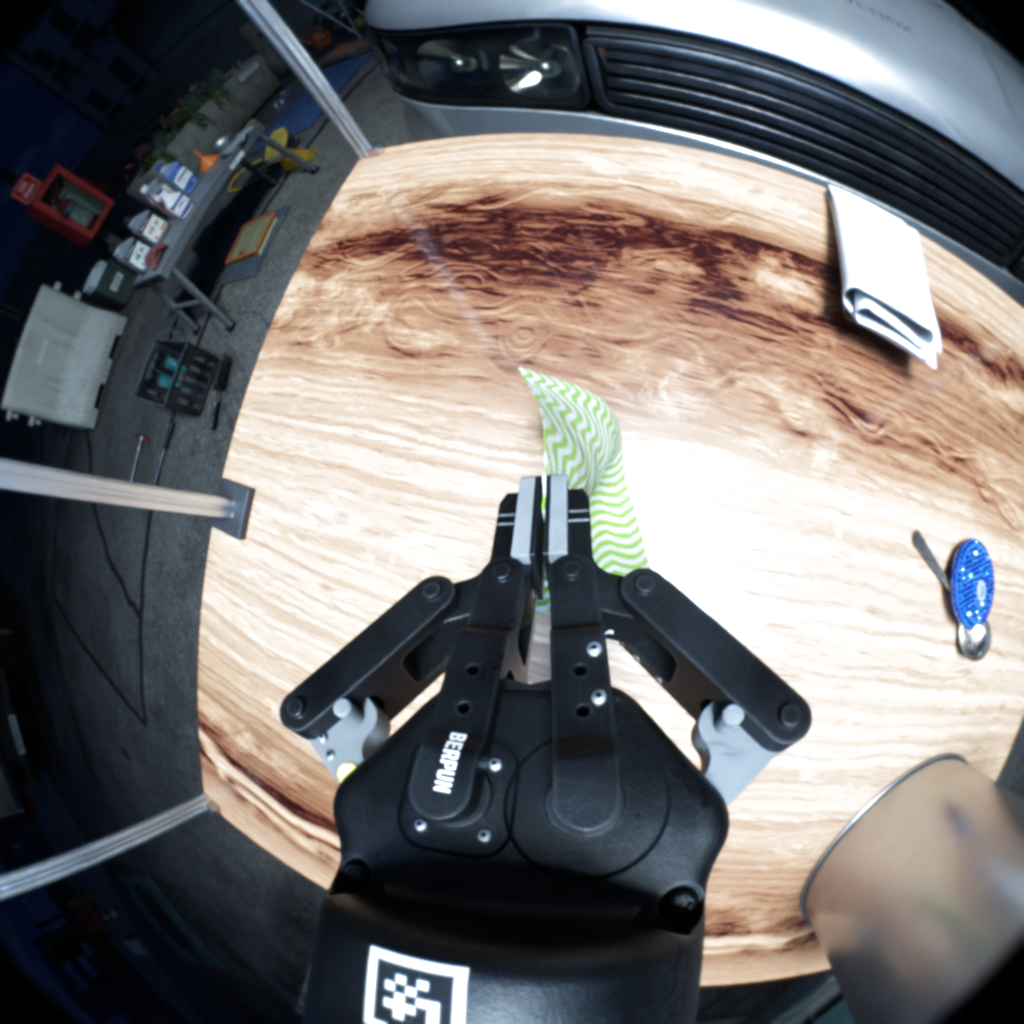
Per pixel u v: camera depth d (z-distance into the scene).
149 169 1.518
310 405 0.397
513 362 0.350
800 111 0.259
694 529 0.303
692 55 0.260
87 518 1.772
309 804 0.354
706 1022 0.609
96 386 1.794
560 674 0.079
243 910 1.234
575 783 0.059
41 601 2.084
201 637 0.410
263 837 0.367
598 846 0.055
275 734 0.371
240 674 0.389
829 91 0.208
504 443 0.344
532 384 0.220
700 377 0.313
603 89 0.363
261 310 1.463
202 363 1.400
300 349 0.411
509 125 0.479
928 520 0.245
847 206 0.249
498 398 0.350
